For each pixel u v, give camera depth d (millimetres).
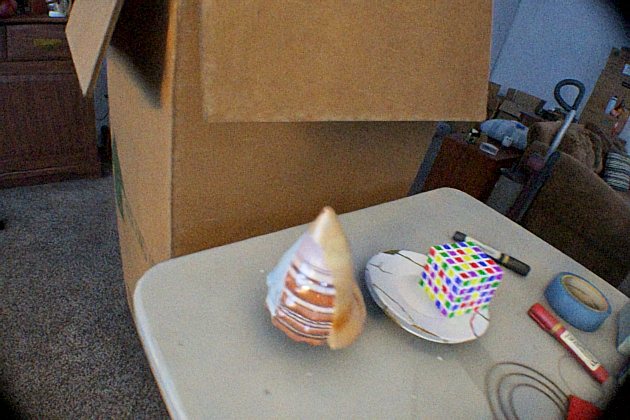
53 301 1046
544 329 410
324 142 533
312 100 355
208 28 267
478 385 318
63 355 899
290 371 294
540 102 4060
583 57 3814
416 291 406
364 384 298
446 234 581
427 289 403
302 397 274
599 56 3649
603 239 1601
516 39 4459
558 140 1500
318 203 613
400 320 359
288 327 293
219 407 251
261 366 292
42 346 899
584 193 1641
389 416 274
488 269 358
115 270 1240
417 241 539
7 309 958
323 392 283
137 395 873
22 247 1199
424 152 766
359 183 663
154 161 452
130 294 985
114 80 641
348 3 359
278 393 273
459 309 368
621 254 1540
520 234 652
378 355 330
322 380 293
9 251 1168
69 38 515
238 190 476
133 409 832
